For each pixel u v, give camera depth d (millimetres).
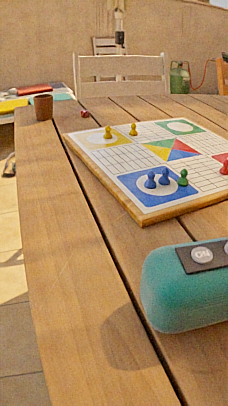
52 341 226
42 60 3056
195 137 570
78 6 2762
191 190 401
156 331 236
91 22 2936
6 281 1197
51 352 217
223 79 1248
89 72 1104
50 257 310
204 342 224
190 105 829
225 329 233
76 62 1068
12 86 3125
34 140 579
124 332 236
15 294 1142
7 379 824
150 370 205
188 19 3201
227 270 204
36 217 367
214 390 185
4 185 1854
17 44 2832
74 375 201
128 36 3174
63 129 629
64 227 352
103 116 705
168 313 200
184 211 371
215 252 215
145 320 252
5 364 872
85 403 181
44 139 582
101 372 204
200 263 206
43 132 616
